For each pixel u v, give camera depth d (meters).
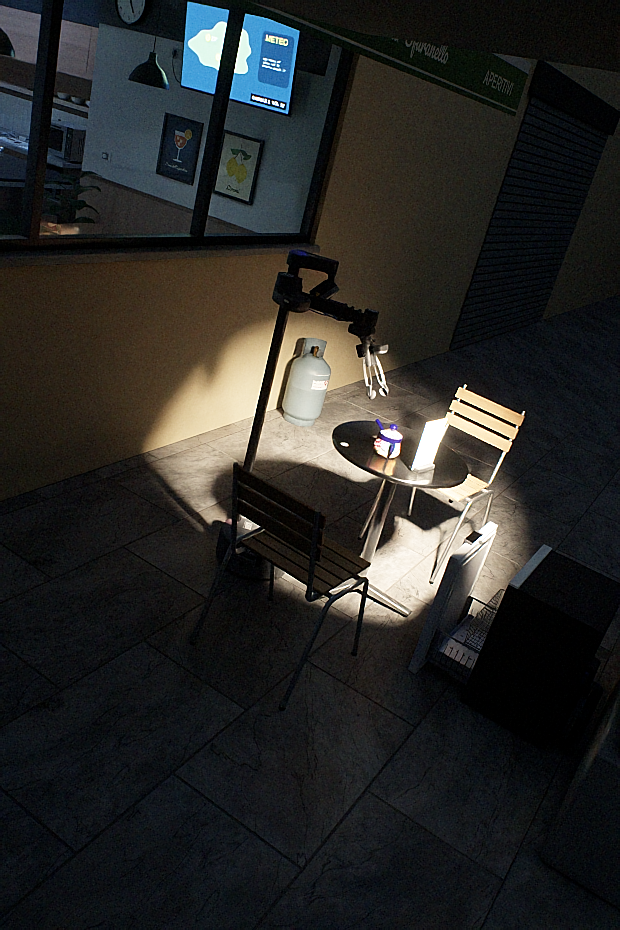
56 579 3.189
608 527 5.006
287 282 3.059
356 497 4.528
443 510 4.649
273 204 5.509
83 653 2.841
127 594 3.213
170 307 4.060
